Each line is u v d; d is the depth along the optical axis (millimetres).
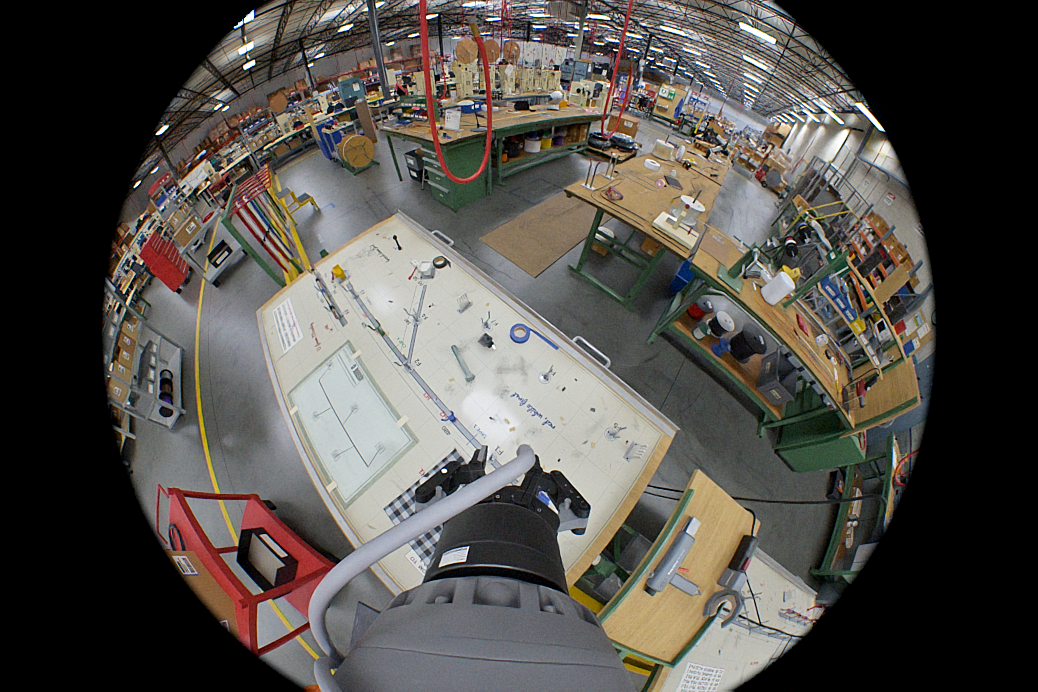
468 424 605
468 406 629
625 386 664
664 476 1335
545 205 2817
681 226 1256
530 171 3359
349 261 897
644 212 1379
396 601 51
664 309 2062
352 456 531
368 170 3431
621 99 7690
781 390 1209
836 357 889
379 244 954
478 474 170
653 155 2118
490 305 805
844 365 858
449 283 848
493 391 655
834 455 797
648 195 1526
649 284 2215
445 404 628
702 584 298
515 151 2925
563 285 2131
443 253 930
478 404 634
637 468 558
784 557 821
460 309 780
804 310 1076
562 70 7724
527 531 95
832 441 804
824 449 879
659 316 2015
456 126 2073
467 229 2493
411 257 913
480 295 825
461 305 764
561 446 587
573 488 167
